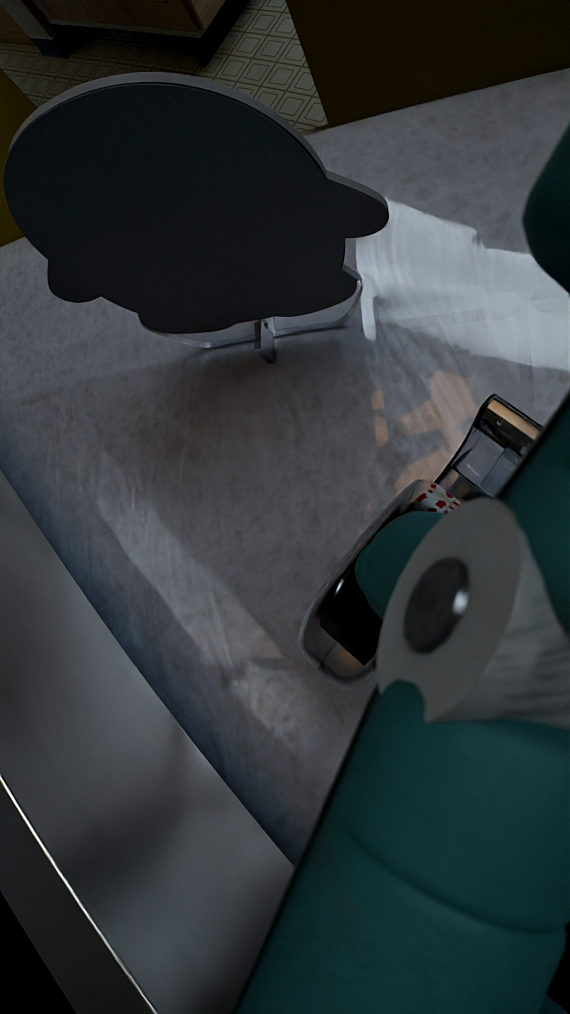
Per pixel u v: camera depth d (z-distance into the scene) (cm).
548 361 18.4
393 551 8.7
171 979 10.6
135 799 14.4
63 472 25.6
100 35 135.7
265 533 21.6
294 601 20.9
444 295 20.0
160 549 23.2
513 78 47.4
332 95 65.8
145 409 24.3
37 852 11.1
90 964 10.3
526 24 41.2
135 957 10.4
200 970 11.2
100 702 16.6
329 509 20.8
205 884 13.6
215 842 15.2
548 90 19.2
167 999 10.1
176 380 23.9
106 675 18.0
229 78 116.8
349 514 20.5
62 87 138.3
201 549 22.5
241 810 17.4
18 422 27.1
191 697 22.0
